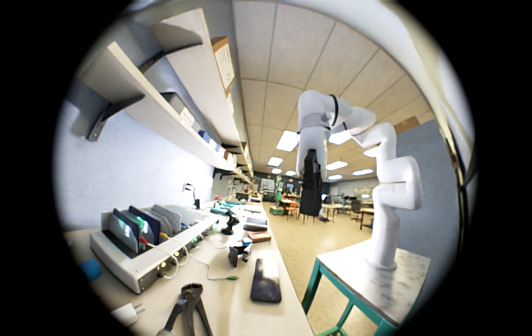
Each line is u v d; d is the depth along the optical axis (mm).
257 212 981
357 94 1007
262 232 473
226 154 888
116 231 97
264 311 96
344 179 7169
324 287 629
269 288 153
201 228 333
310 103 190
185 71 306
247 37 634
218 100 518
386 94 769
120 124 163
